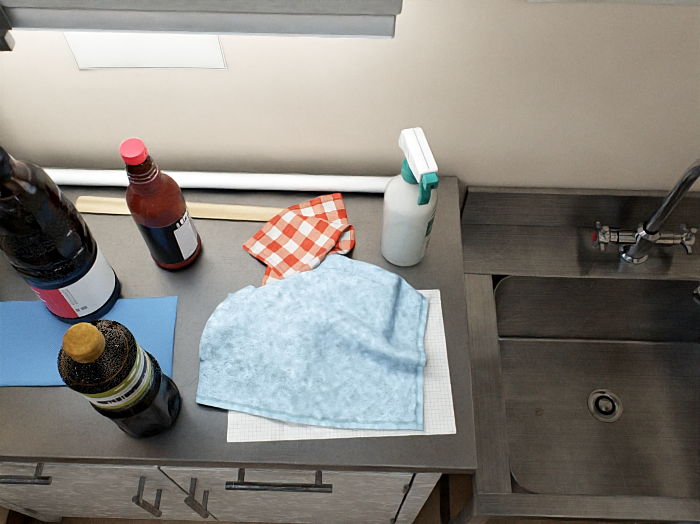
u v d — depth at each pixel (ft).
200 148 3.341
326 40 2.709
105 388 2.185
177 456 2.739
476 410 3.278
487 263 3.694
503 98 2.974
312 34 1.773
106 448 2.754
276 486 3.007
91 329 2.112
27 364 2.922
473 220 3.783
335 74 2.873
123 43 2.748
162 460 2.734
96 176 3.353
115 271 3.170
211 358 2.858
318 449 2.757
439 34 2.667
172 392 2.744
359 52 2.761
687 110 3.011
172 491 3.889
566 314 4.027
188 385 2.891
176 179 3.350
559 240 3.771
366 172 3.479
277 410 2.802
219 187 3.370
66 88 2.991
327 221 3.239
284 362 2.810
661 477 3.877
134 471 3.414
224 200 3.379
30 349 2.959
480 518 3.430
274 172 3.500
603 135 3.175
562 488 3.843
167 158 3.419
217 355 2.858
